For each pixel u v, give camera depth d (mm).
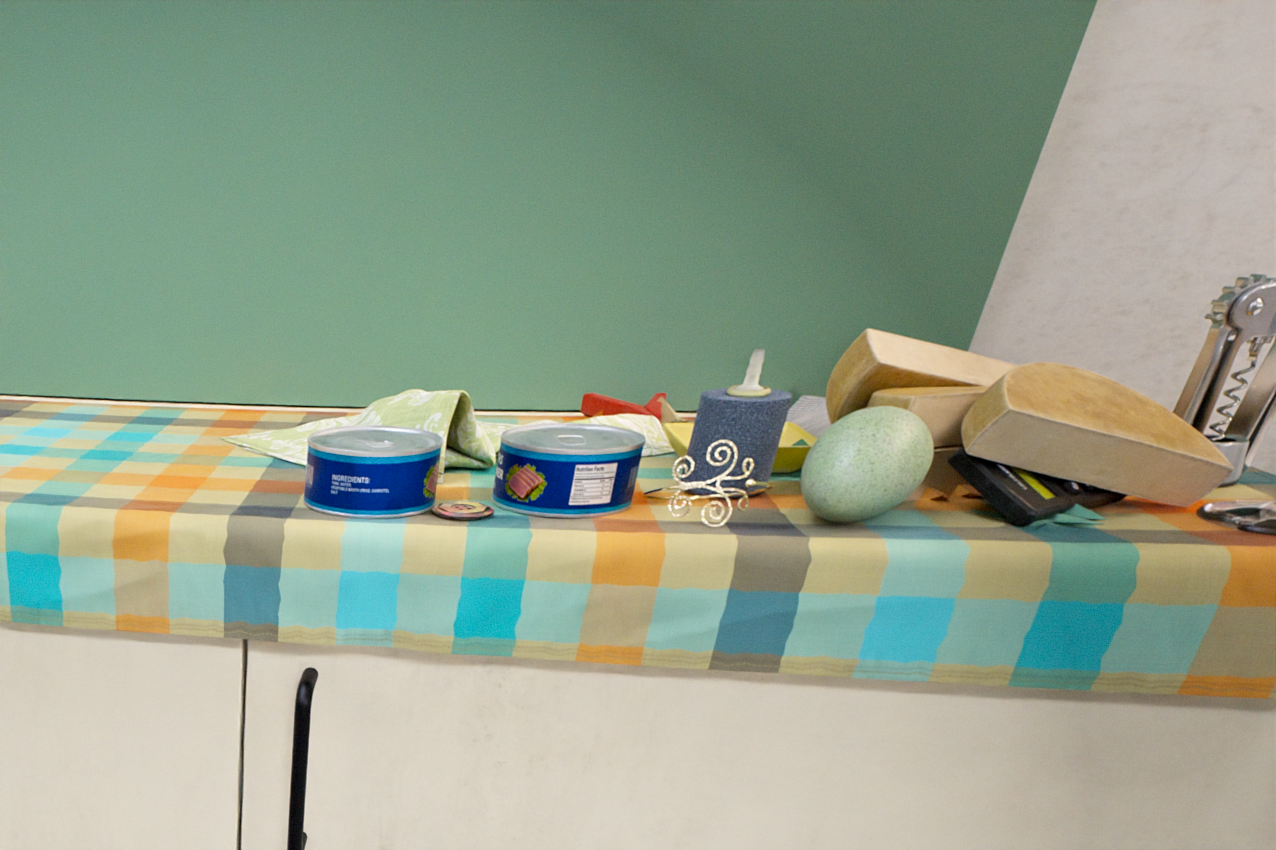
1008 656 657
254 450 905
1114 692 674
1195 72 867
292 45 948
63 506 752
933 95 882
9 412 1051
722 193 933
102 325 1079
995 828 724
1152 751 685
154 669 796
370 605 720
